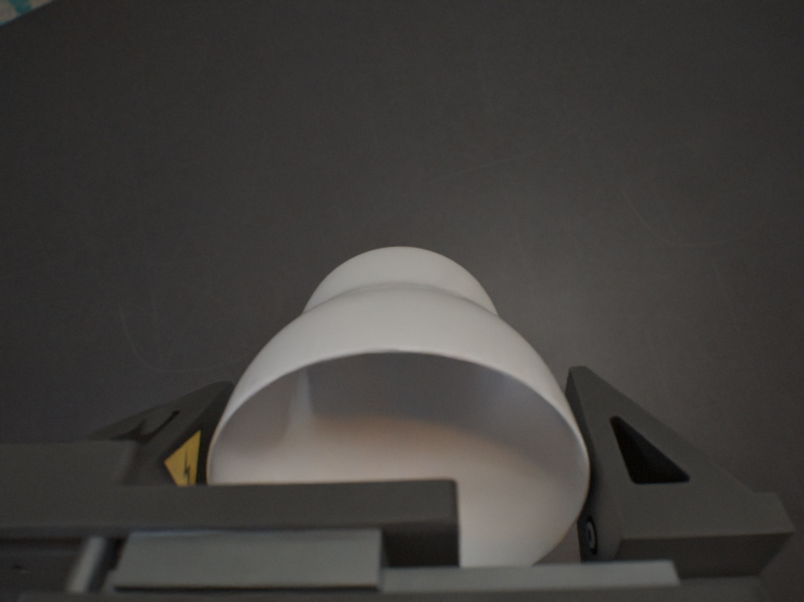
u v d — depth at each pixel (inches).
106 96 17.97
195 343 15.36
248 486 3.41
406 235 16.27
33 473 3.61
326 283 5.97
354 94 17.82
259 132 17.43
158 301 15.76
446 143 17.21
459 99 17.70
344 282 5.66
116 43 18.64
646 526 3.99
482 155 17.06
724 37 18.36
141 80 18.14
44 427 14.70
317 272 15.96
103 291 15.87
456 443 6.50
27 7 19.05
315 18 18.81
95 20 18.97
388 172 16.92
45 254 16.26
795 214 16.31
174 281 15.94
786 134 17.17
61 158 17.27
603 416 4.81
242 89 17.95
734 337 15.19
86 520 3.32
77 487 3.50
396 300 4.43
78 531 3.34
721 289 15.62
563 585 3.11
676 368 14.95
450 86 17.86
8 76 18.30
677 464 4.36
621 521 4.03
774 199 16.47
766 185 16.62
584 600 2.75
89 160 17.23
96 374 15.13
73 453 3.71
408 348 3.84
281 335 4.57
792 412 14.54
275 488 3.39
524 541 5.39
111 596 2.95
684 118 17.39
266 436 5.67
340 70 18.12
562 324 15.38
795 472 14.07
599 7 18.80
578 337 15.26
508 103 17.63
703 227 16.22
